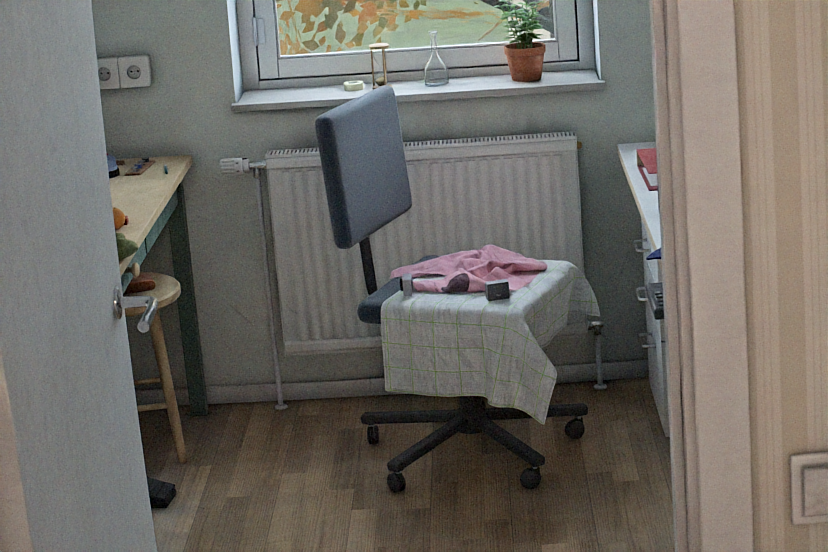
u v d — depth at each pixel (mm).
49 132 2247
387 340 4273
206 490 4317
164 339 4657
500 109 4881
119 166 4692
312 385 4940
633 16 4873
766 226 1817
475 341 4208
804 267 1826
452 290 4322
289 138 4847
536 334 4275
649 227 4019
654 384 4637
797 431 1852
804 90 1800
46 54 2264
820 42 1794
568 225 4848
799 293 1830
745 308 1817
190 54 4792
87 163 2491
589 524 4052
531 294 4296
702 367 1821
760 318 1831
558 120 4898
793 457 1848
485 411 4481
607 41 4878
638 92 4905
